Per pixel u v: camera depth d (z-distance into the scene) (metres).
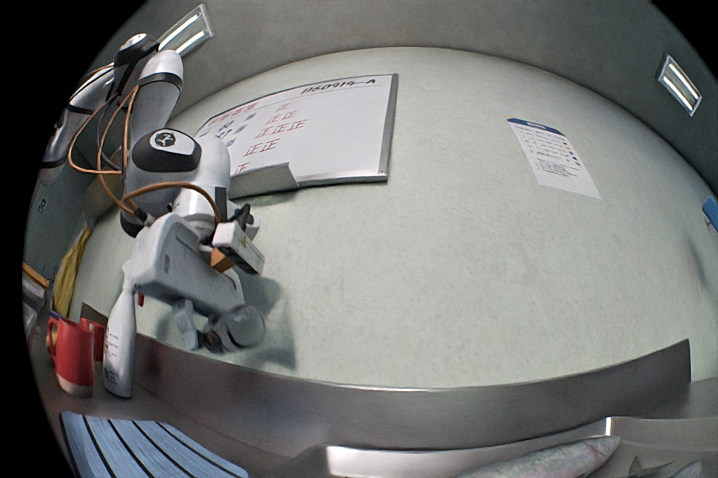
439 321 0.320
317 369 0.299
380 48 0.846
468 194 0.400
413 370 0.297
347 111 0.503
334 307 0.331
